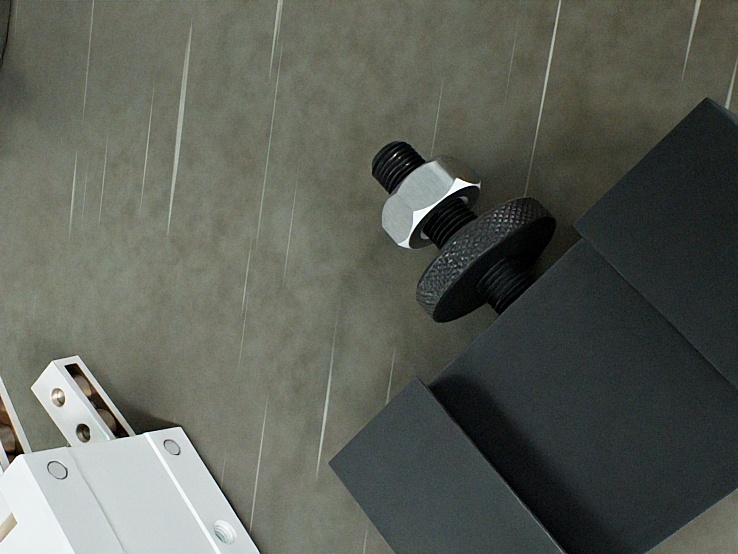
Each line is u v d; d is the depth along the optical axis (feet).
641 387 0.511
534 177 0.613
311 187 0.717
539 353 0.543
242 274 0.759
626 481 0.518
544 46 0.608
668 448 0.505
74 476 0.682
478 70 0.635
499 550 0.527
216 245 0.775
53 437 0.901
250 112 0.750
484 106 0.633
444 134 0.650
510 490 0.521
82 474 0.691
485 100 0.632
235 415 0.767
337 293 0.705
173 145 0.800
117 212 0.843
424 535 0.553
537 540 0.514
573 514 0.536
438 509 0.547
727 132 0.452
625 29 0.578
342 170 0.700
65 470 0.682
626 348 0.515
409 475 0.557
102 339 0.858
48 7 0.889
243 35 0.753
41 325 0.908
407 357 0.671
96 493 0.686
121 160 0.838
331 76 0.704
